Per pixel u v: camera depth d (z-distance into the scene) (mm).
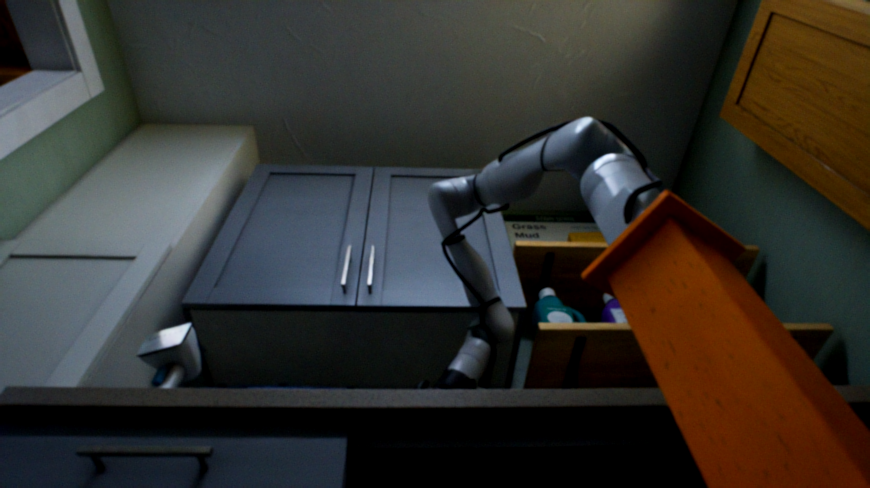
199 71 1824
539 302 1465
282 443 655
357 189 1673
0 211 1244
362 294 1251
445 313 1244
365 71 1853
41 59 1494
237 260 1348
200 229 1452
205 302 1198
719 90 1868
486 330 1131
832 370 1345
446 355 1332
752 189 1682
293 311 1220
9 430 645
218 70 1825
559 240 2049
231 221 1483
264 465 629
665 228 547
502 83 1901
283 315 1226
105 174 1576
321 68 1839
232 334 1256
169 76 1829
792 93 1325
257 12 1718
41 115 1358
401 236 1478
